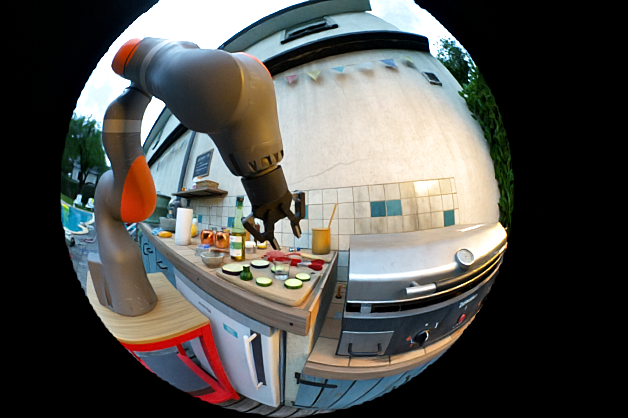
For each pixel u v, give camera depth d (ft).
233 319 0.860
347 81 3.211
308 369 0.513
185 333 0.600
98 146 15.837
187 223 2.244
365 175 2.595
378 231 2.189
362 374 0.318
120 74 0.274
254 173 0.647
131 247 0.754
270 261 1.772
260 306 0.781
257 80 0.416
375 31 2.297
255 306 0.797
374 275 0.745
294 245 2.873
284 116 3.940
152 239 2.186
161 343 0.346
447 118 1.731
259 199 0.683
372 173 2.535
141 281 0.715
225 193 4.268
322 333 0.961
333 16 4.643
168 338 0.433
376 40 2.598
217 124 0.409
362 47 3.068
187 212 2.274
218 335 0.901
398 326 0.487
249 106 0.442
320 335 0.933
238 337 0.802
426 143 2.033
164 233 2.389
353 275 0.810
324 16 5.026
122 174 0.650
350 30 3.658
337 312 1.305
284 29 6.466
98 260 0.364
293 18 5.609
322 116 3.342
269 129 0.561
